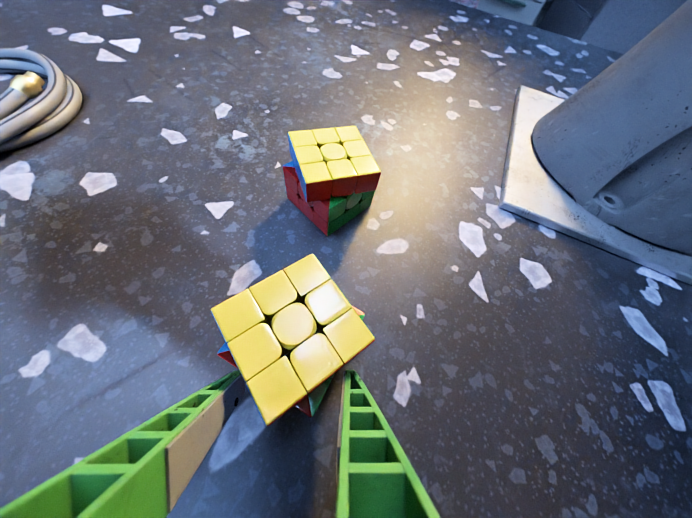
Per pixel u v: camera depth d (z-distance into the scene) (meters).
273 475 0.125
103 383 0.136
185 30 0.356
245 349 0.103
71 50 0.295
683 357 0.188
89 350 0.143
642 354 0.185
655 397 0.170
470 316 0.184
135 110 0.255
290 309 0.114
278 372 0.100
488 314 0.186
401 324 0.174
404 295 0.186
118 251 0.175
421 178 0.256
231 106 0.278
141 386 0.137
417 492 0.055
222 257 0.183
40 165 0.205
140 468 0.064
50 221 0.181
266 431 0.134
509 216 0.243
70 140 0.223
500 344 0.175
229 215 0.203
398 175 0.254
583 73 0.465
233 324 0.108
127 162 0.218
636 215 0.226
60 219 0.182
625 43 2.219
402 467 0.063
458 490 0.132
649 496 0.141
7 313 0.148
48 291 0.156
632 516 0.135
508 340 0.178
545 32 0.567
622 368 0.178
